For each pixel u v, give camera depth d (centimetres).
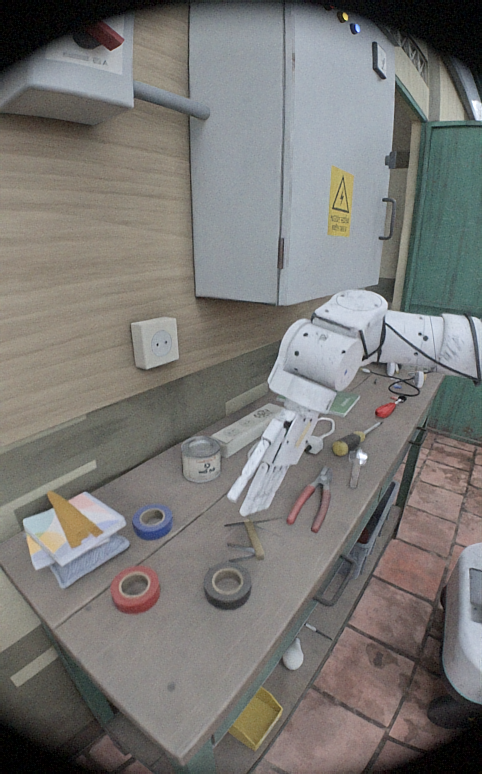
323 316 48.5
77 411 58.9
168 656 37.2
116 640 38.7
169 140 58.8
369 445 79.3
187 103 53.2
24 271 46.4
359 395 103.1
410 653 110.7
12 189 42.0
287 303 62.2
